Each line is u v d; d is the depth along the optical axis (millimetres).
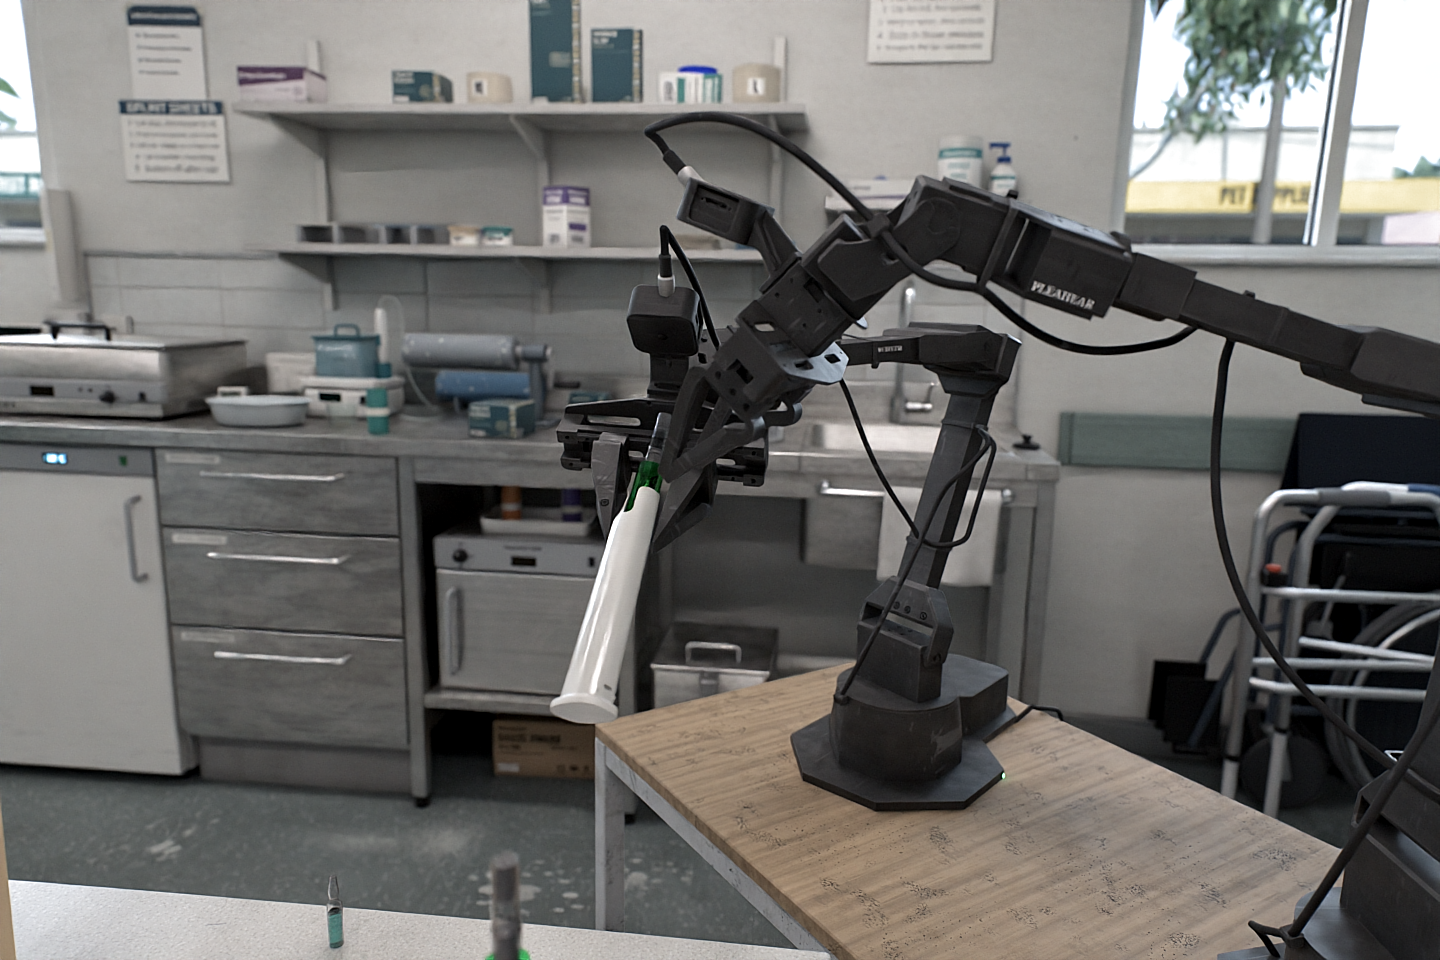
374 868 2116
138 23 2669
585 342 2690
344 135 2663
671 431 575
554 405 2713
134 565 2293
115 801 2376
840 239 539
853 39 2463
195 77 2678
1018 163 2470
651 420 706
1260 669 2634
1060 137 2447
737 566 2757
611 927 1122
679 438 575
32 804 2360
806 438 2288
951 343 906
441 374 2630
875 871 824
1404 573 2292
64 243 2774
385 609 2267
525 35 2557
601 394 2603
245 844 2201
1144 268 524
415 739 2323
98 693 2416
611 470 658
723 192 558
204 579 2309
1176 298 527
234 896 2017
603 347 2687
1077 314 516
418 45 2595
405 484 2206
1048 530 2051
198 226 2761
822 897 788
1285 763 2393
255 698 2352
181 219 2763
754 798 937
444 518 2480
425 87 2359
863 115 2493
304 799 2392
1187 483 2566
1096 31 2394
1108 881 818
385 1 2584
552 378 2403
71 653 2404
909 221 520
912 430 2525
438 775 2516
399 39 2598
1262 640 580
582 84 2562
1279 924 769
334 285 2747
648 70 2536
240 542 2280
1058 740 1073
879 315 2581
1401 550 2283
